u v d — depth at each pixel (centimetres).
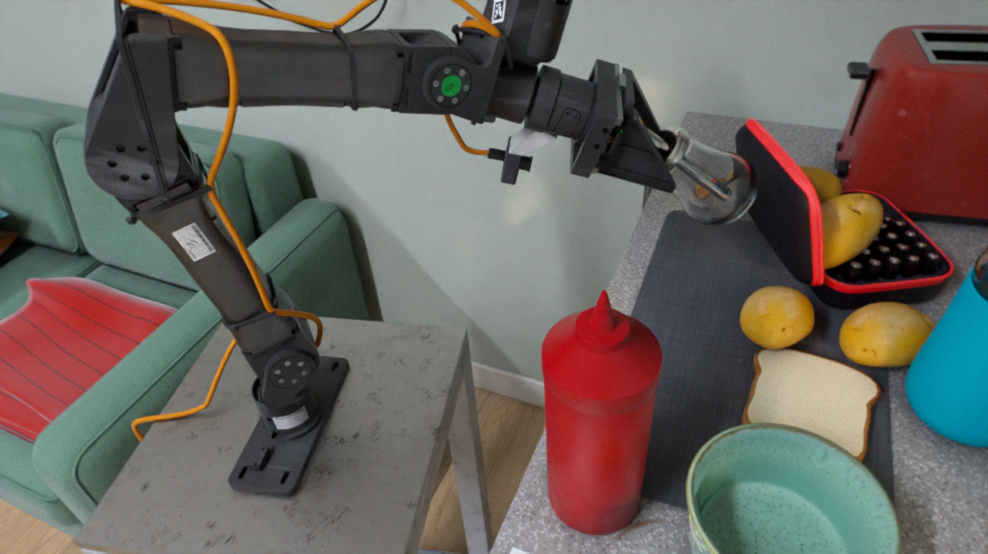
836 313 69.6
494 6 57.1
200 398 78.7
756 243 79.6
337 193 159.7
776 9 94.7
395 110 55.0
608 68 62.2
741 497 53.1
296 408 69.8
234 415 76.2
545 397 45.9
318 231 147.8
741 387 63.0
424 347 82.3
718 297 72.9
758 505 52.5
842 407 58.8
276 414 69.3
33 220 167.6
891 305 62.4
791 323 61.9
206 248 55.1
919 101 72.2
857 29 92.0
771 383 61.5
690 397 62.6
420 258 161.6
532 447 166.7
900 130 74.8
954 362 52.5
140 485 69.8
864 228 64.1
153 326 140.3
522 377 172.5
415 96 54.7
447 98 55.0
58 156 152.4
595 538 52.7
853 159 81.8
